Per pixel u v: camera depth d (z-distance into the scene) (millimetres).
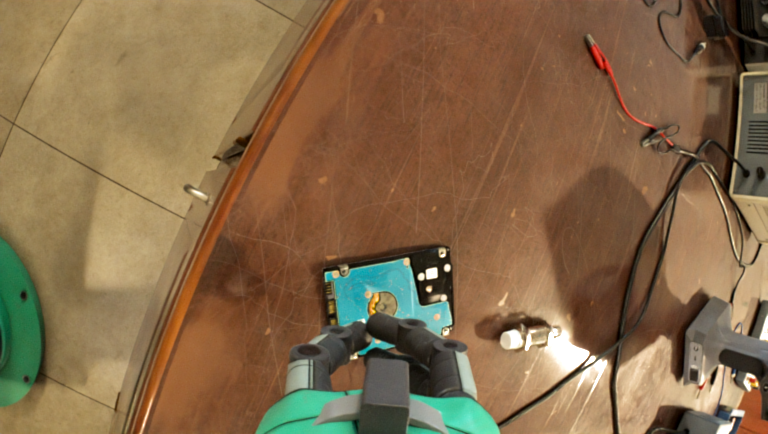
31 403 873
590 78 399
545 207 385
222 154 772
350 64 295
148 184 1009
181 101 1022
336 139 297
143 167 998
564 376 427
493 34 343
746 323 723
